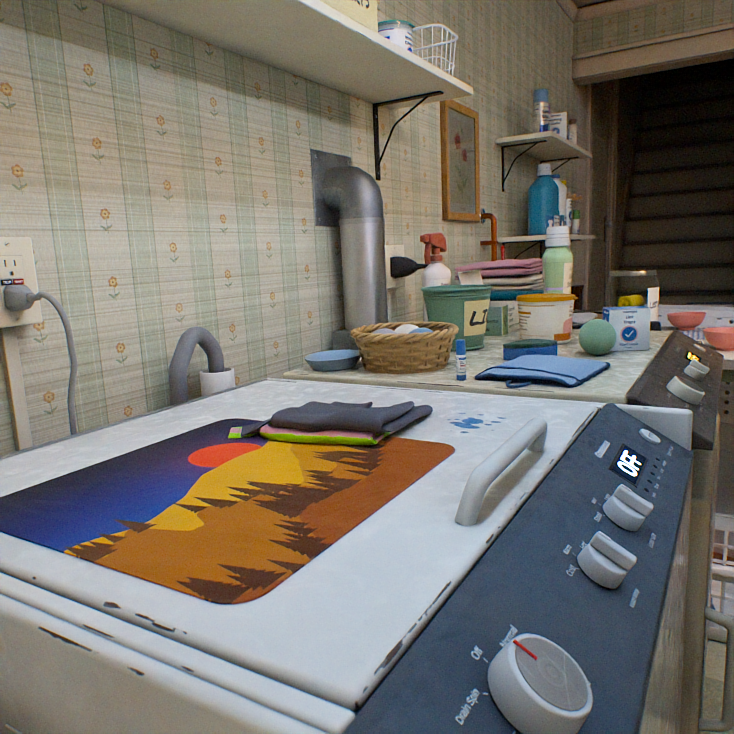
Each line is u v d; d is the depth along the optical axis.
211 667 0.329
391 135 1.713
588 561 0.453
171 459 0.673
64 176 0.892
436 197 1.987
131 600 0.395
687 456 0.767
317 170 1.416
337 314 1.525
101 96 0.936
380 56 1.234
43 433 0.884
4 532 0.506
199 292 1.128
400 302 1.809
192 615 0.375
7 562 0.456
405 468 0.609
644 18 3.227
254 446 0.706
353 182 1.399
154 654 0.344
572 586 0.436
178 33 1.056
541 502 0.521
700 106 5.376
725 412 2.323
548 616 0.397
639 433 0.768
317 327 1.454
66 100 0.889
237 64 1.182
